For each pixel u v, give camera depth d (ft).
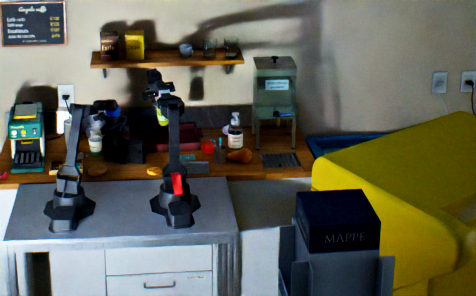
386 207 8.852
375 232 6.201
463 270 9.092
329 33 13.615
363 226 6.178
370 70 13.851
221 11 13.348
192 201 11.106
